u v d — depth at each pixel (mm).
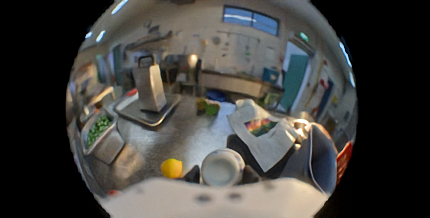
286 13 631
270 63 1573
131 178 110
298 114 2049
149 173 141
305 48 958
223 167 91
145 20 1177
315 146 121
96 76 2359
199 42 1617
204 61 1859
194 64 1496
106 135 101
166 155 195
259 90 1401
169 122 299
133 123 257
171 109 366
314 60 1022
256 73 1787
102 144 85
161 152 199
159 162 174
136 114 297
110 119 158
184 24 1369
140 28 1327
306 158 73
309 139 106
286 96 2422
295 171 93
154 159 176
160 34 1521
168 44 1687
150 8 915
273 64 1564
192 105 412
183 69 1500
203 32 1468
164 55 1485
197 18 1264
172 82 2132
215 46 1628
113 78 2444
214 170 90
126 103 337
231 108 429
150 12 1021
